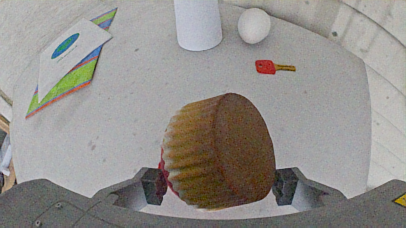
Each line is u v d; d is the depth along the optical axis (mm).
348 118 138
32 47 310
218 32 190
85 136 143
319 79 167
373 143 364
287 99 154
